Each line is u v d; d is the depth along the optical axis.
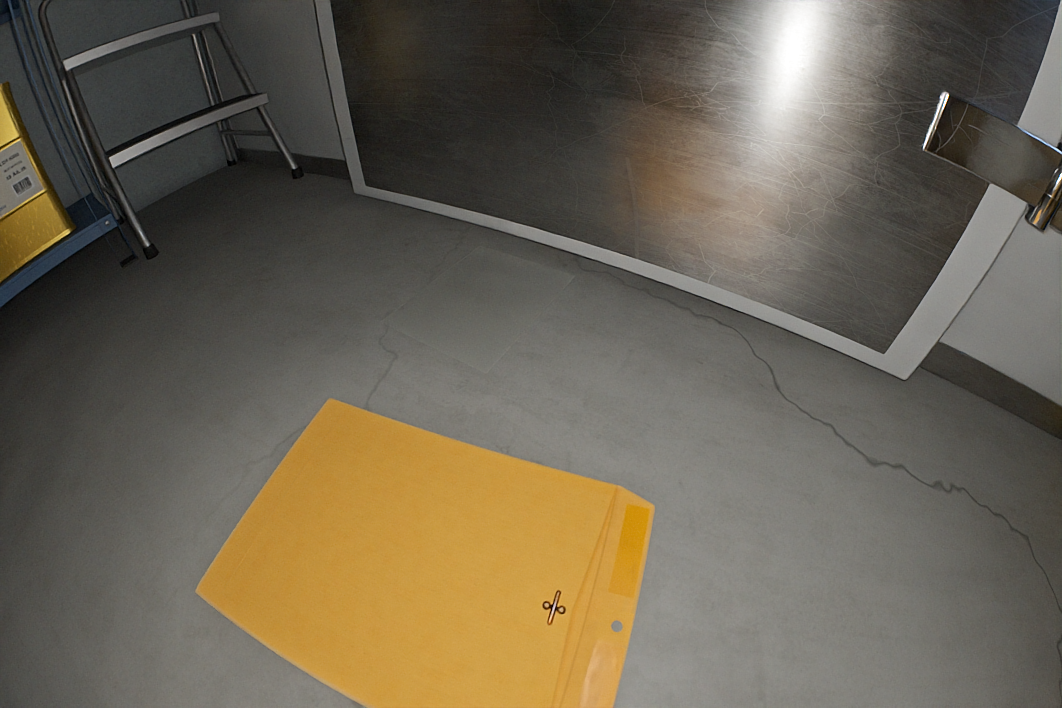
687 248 0.465
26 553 0.222
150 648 0.203
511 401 0.398
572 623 0.253
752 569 0.274
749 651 0.230
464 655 0.235
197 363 0.429
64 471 0.299
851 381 0.414
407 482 0.330
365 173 0.688
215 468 0.328
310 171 0.906
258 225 0.704
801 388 0.408
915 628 0.217
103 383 0.399
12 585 0.194
